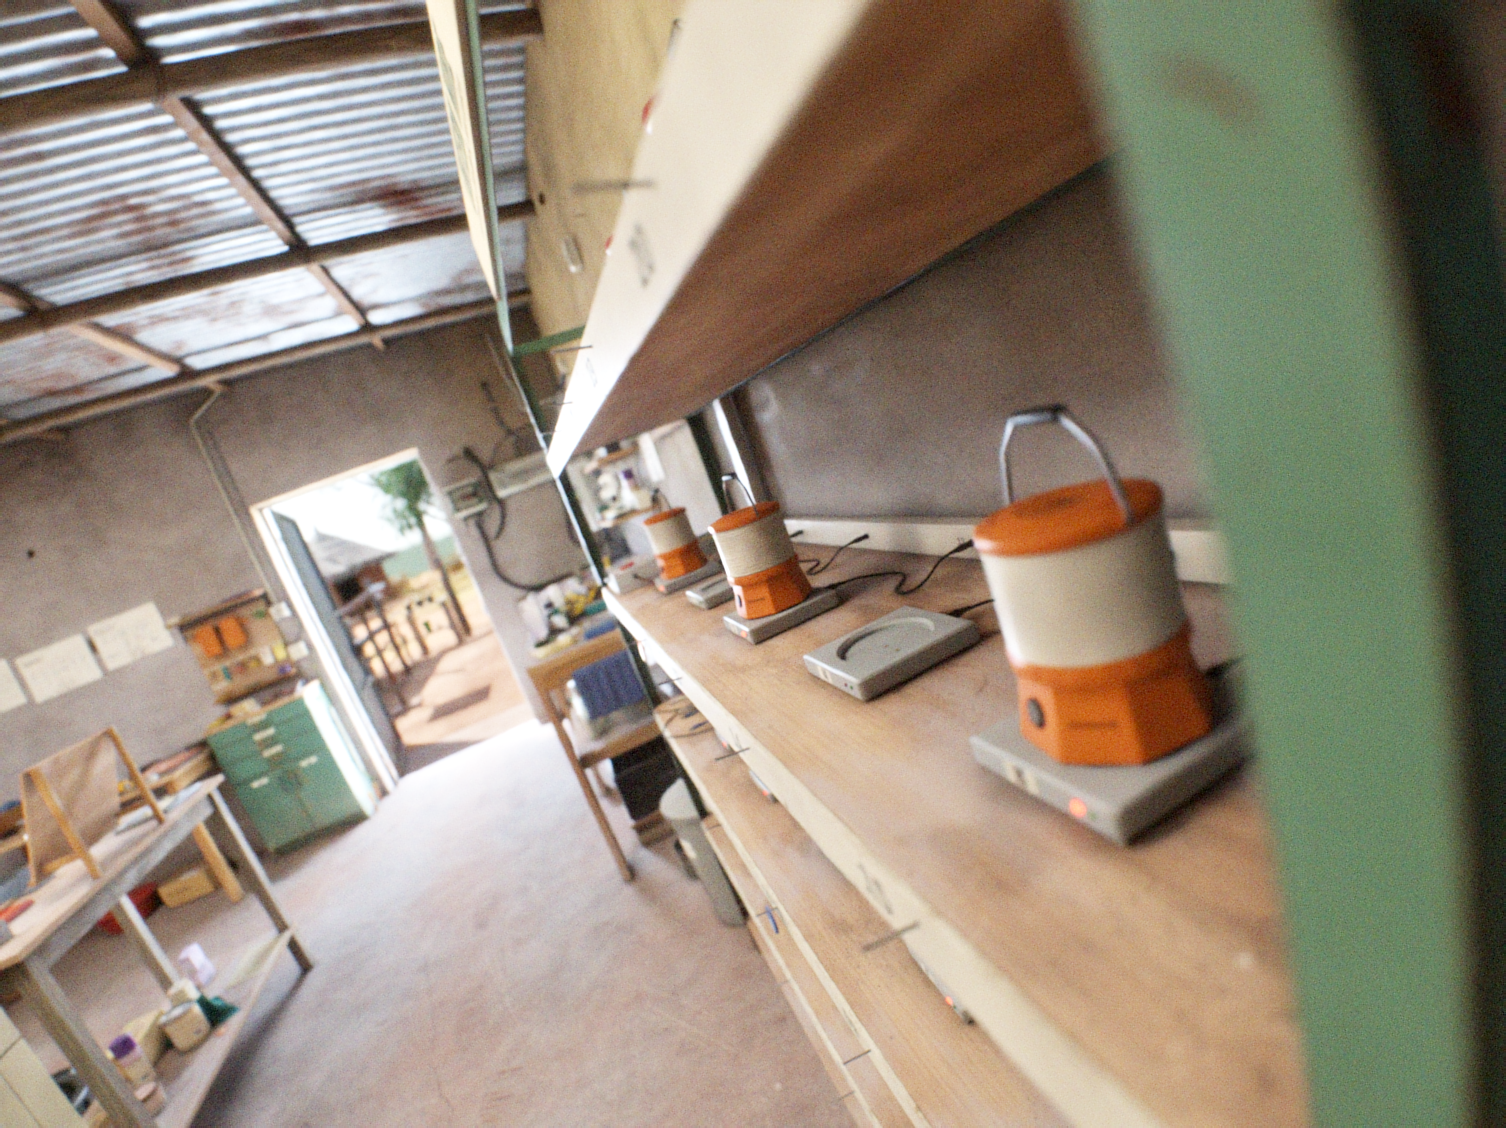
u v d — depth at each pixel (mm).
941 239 561
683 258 255
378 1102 1777
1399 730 83
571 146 1859
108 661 3760
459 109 681
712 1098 1480
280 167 2057
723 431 1487
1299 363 78
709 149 198
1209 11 71
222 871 3436
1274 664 97
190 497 3855
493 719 5243
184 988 2118
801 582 822
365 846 3635
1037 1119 502
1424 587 74
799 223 368
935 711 481
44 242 1954
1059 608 307
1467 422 72
